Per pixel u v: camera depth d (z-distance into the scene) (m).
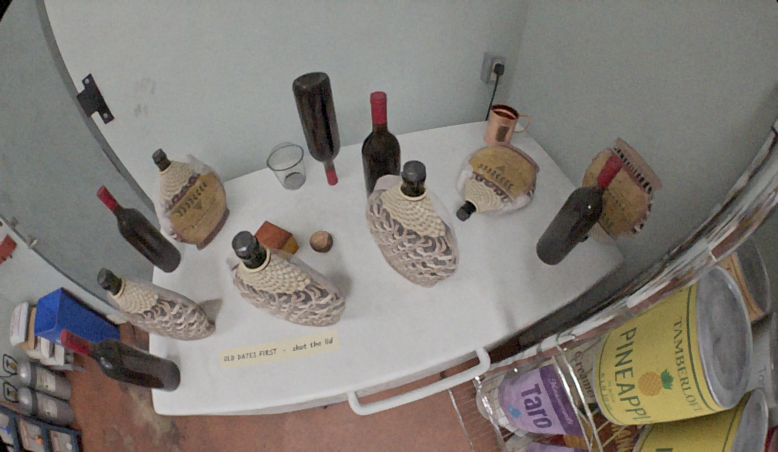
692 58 0.228
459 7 0.582
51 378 0.602
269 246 0.530
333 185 0.690
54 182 0.416
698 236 0.316
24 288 0.518
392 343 0.479
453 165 0.732
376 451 0.971
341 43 0.597
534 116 0.806
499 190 0.600
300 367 0.449
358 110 0.788
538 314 0.501
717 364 0.096
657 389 0.148
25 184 0.310
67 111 0.321
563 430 0.370
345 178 0.706
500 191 0.599
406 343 0.479
